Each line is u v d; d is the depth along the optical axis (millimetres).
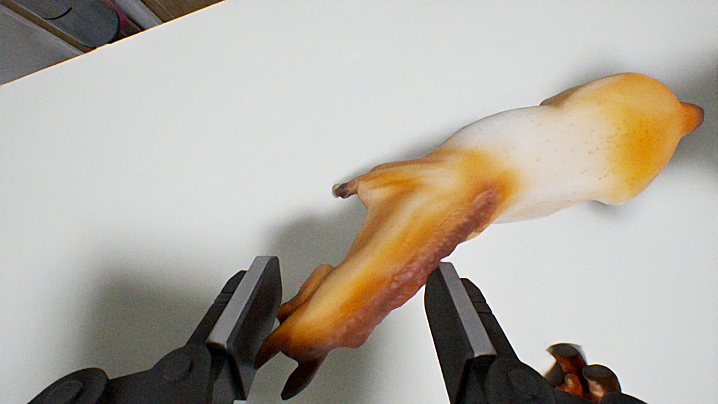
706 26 263
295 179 273
